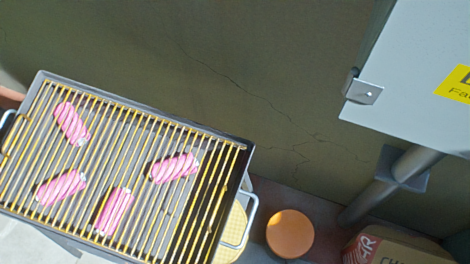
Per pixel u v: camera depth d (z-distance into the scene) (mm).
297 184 1608
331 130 1096
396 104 511
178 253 1038
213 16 826
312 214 1631
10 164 984
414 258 1259
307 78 910
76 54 1222
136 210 1067
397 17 383
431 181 1166
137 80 1239
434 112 499
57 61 1321
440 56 410
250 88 1041
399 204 1419
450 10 355
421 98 482
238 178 1084
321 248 1597
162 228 1054
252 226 1623
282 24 775
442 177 1119
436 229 1520
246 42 867
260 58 903
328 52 803
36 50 1299
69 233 943
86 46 1150
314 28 754
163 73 1135
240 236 1415
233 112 1208
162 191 1078
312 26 751
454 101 466
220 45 912
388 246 1258
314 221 1624
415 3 361
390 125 561
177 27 906
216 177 1085
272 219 1428
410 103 499
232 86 1065
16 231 1633
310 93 963
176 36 941
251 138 1342
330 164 1310
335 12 699
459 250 1368
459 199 1210
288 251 1401
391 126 563
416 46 409
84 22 1030
